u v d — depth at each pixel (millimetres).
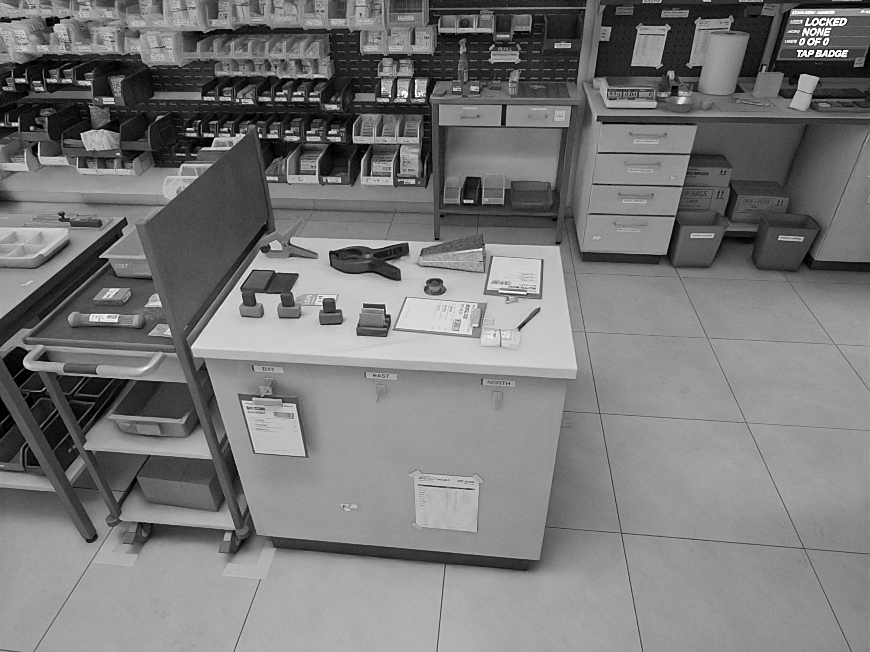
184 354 1546
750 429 2497
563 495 2239
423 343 1508
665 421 2546
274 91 3704
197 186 1580
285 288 1735
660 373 2805
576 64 3645
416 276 1782
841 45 3339
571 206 4172
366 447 1685
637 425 2530
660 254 3560
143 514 2023
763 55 3476
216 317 1624
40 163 4304
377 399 1504
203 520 1997
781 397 2653
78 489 2311
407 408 1579
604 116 3098
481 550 1902
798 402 2625
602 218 3447
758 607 1870
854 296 3309
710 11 3389
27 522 2190
